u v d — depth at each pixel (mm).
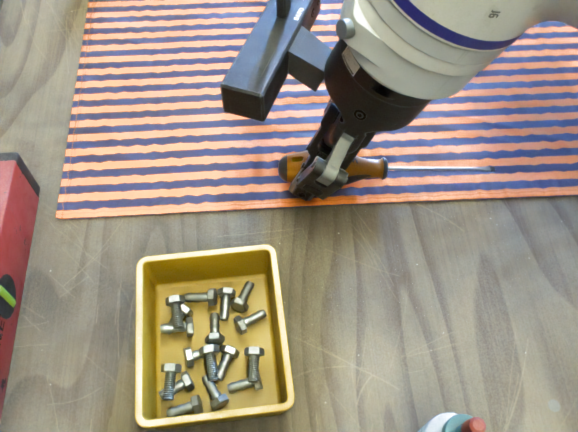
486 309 469
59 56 604
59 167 533
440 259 491
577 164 542
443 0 288
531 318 466
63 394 429
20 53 605
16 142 546
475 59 322
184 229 502
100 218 506
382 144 551
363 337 455
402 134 557
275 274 438
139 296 427
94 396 429
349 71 373
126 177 527
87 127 556
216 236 499
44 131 553
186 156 540
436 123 565
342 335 456
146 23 630
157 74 592
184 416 384
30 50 608
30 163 534
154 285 468
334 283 478
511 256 494
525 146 552
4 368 428
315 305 468
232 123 560
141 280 433
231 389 422
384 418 424
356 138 407
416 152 546
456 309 468
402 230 505
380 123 392
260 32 403
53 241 494
